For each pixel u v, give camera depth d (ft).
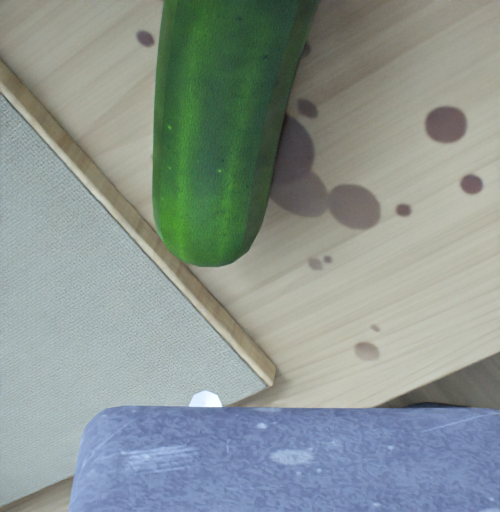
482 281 1.263
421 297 1.291
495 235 1.221
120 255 1.270
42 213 1.250
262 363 1.364
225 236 1.114
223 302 1.344
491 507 0.203
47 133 1.192
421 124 1.151
